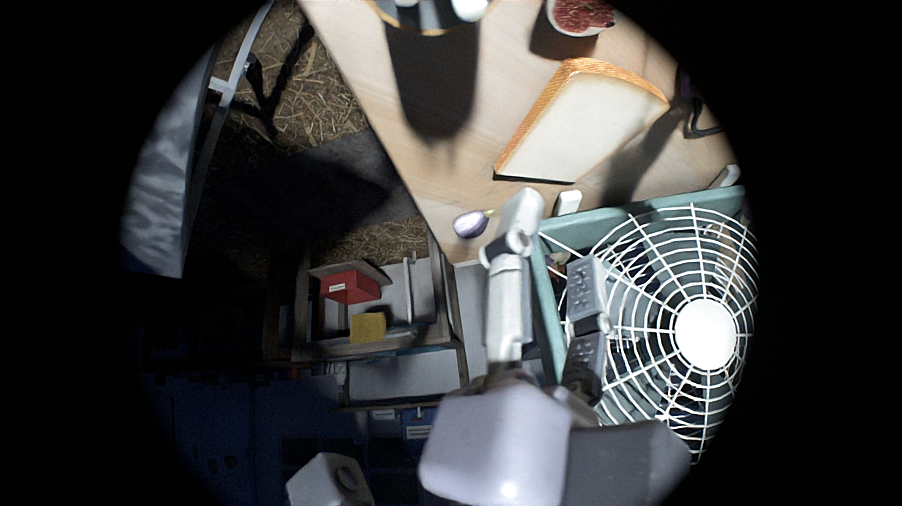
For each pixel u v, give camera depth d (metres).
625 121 0.238
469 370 1.985
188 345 2.529
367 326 1.533
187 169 0.251
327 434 2.073
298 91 0.894
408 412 1.767
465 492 0.053
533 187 0.357
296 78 0.848
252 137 1.039
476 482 0.051
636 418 0.340
